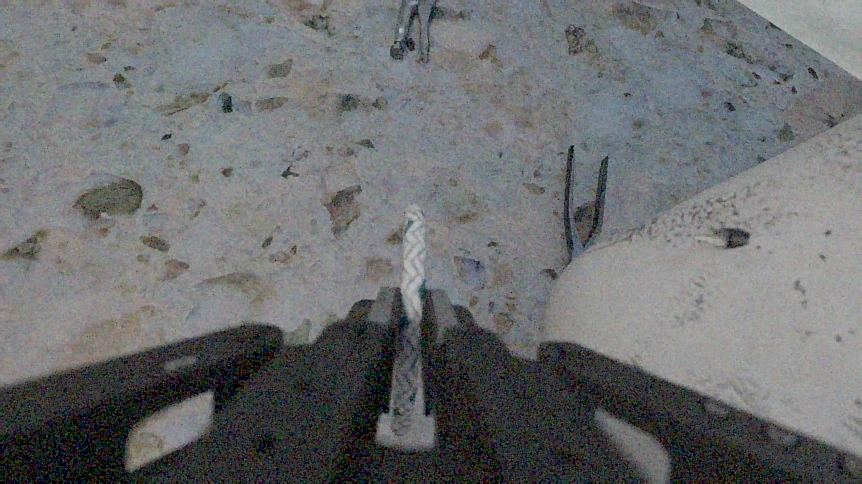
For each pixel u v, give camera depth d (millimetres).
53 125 341
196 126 358
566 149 400
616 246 135
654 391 52
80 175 327
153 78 372
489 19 461
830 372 77
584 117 419
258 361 56
